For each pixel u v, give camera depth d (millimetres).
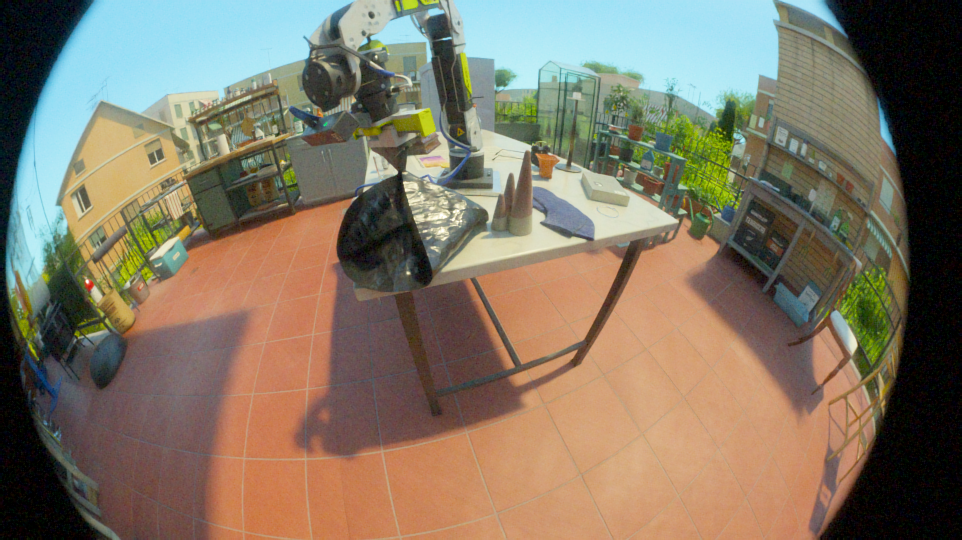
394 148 327
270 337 1129
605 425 759
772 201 969
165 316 1157
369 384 963
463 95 452
